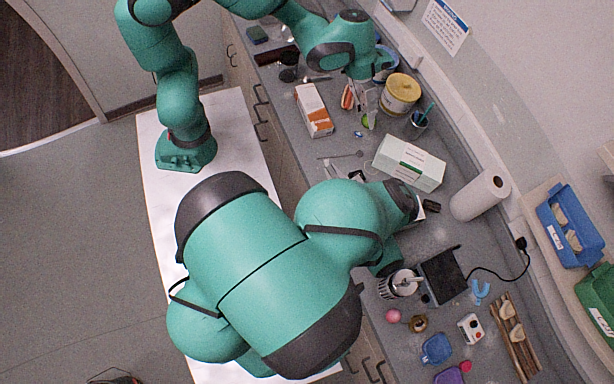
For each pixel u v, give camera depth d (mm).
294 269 270
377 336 922
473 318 919
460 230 1083
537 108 772
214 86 2276
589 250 637
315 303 263
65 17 1262
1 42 2231
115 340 1521
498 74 866
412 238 1047
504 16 750
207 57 2015
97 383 1181
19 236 1640
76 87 2143
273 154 1527
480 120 1018
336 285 286
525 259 982
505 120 909
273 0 540
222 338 303
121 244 1748
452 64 1042
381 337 909
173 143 955
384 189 469
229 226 274
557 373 904
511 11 722
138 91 1976
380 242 329
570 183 736
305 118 1148
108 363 1461
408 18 1151
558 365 892
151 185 1005
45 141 1921
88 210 1790
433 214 1093
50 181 1815
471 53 936
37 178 1807
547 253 647
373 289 965
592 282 569
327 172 941
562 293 621
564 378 884
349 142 1159
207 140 992
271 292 258
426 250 1037
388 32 1269
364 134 1182
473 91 999
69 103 2076
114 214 1811
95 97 1804
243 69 1569
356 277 974
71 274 1615
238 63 1648
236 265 262
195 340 296
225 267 264
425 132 1229
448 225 1084
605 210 658
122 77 1792
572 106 664
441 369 883
